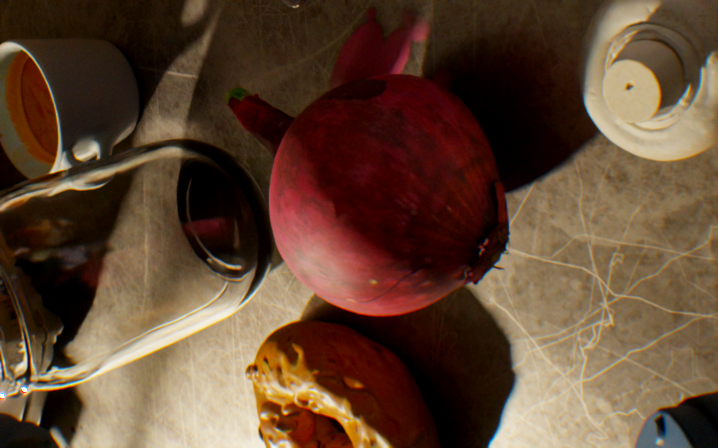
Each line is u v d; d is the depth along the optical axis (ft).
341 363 1.036
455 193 0.792
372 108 0.826
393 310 0.833
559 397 0.896
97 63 1.342
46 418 1.877
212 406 1.389
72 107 1.278
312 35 1.104
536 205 0.897
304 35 1.114
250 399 1.311
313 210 0.808
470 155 0.817
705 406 0.243
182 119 1.323
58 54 1.312
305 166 0.826
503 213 0.815
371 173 0.791
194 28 1.270
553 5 0.852
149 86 1.371
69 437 1.810
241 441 1.346
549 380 0.904
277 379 1.102
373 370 1.019
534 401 0.922
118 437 1.645
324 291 0.844
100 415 1.682
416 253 0.785
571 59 0.845
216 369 1.363
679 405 0.263
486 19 0.914
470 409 0.994
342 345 1.055
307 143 0.837
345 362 1.036
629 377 0.827
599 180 0.836
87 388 1.699
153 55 1.351
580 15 0.831
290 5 1.080
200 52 1.269
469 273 0.803
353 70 1.061
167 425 1.502
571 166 0.859
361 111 0.826
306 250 0.821
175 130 1.340
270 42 1.161
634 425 0.825
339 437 1.127
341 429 1.168
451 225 0.788
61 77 1.283
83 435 1.757
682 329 0.777
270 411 1.152
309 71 1.117
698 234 0.758
